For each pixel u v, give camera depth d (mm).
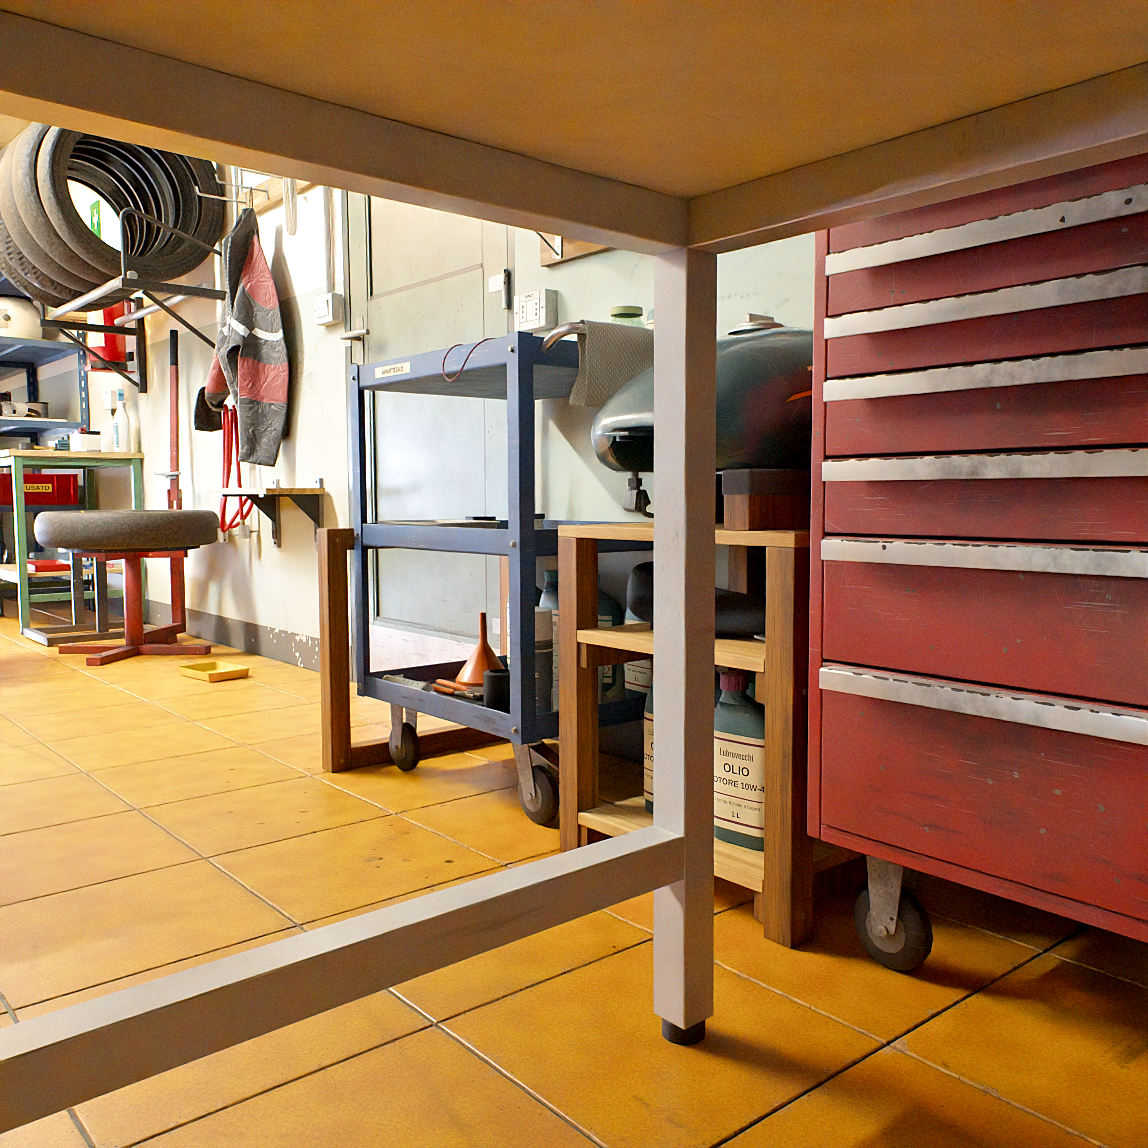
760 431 1324
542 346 1681
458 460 2672
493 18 623
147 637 3784
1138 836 969
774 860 1310
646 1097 984
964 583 1087
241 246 3328
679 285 1016
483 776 2089
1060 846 1025
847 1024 1120
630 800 1669
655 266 1039
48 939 1345
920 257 1107
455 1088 1001
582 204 916
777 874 1307
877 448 1158
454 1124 945
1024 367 1000
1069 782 1014
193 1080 1020
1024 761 1048
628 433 1340
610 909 1422
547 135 824
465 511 2660
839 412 1195
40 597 4292
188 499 4136
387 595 2990
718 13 619
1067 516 1002
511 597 1708
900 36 652
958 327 1078
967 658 1089
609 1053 1060
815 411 1225
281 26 635
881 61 689
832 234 1190
